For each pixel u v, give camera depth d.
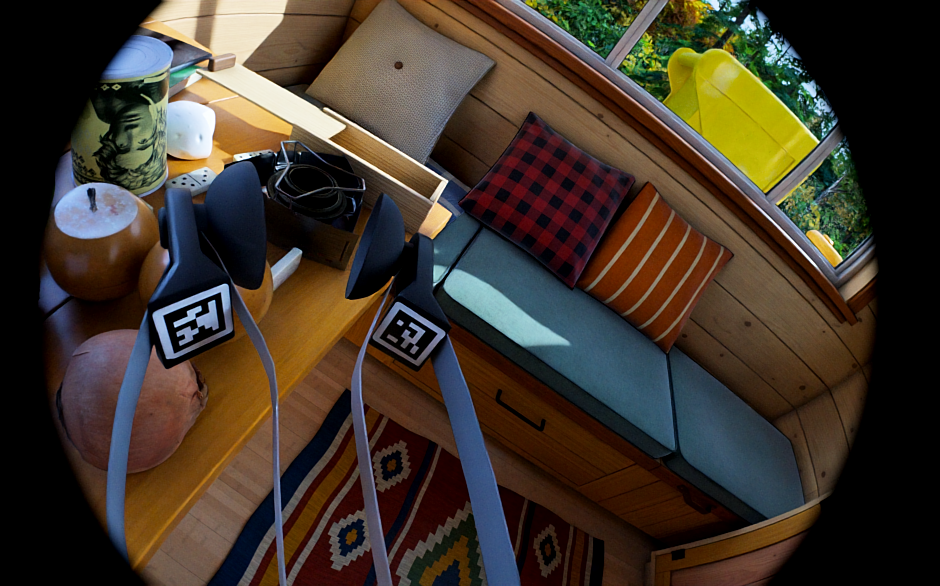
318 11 0.991
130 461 0.148
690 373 1.175
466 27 1.047
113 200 0.201
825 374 1.242
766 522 0.855
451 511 0.993
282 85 1.087
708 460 0.928
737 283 1.197
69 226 0.176
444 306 0.868
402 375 1.110
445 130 1.256
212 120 0.355
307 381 1.033
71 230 0.176
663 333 1.135
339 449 0.951
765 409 1.433
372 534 0.077
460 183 1.187
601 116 1.067
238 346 0.257
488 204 1.071
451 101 1.065
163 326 0.077
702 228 1.143
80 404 0.135
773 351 1.280
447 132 1.258
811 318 1.156
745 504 0.910
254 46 0.881
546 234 1.054
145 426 0.149
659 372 1.080
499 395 0.978
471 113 1.194
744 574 0.810
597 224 1.078
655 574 1.061
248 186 0.094
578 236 1.062
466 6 0.999
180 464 0.195
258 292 0.218
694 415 1.029
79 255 0.178
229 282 0.086
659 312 1.109
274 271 0.282
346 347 1.163
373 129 1.080
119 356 0.150
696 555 0.982
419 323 0.111
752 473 1.004
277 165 0.349
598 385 0.899
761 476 1.018
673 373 1.132
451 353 0.111
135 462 0.150
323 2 0.981
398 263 0.128
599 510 1.232
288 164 0.313
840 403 1.184
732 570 0.852
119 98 0.213
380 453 1.002
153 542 0.164
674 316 1.116
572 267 1.076
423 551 0.892
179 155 0.325
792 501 1.019
